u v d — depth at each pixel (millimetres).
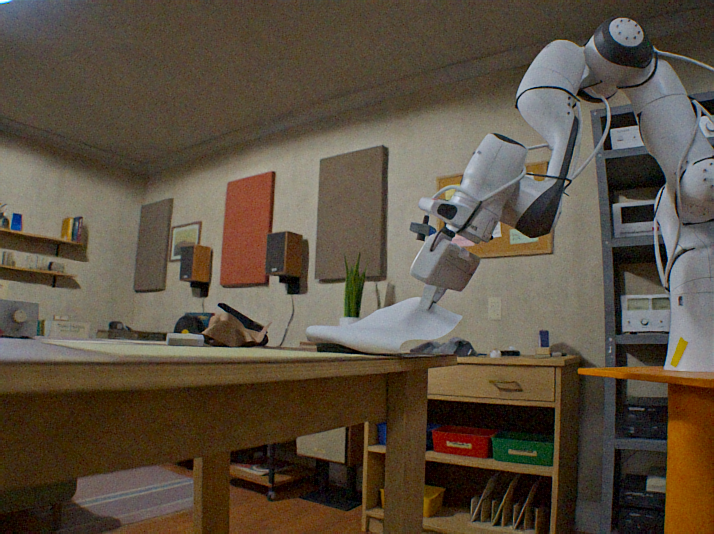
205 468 1055
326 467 2534
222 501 1087
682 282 784
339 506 2319
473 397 1848
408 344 2611
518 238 2328
